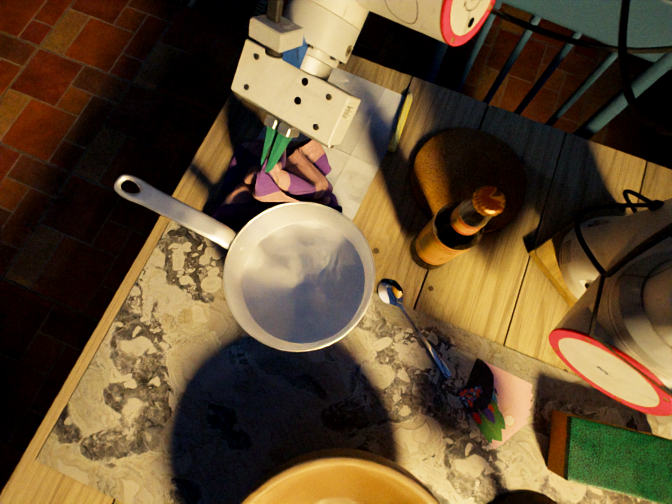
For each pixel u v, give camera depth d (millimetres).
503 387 522
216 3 1611
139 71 1525
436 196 583
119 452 494
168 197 468
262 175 455
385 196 594
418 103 638
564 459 467
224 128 619
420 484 383
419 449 502
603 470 457
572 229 562
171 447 496
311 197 539
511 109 1513
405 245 574
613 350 328
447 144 606
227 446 498
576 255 522
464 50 1581
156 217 1369
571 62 1577
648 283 305
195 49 1556
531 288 561
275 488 405
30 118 1461
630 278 321
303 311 539
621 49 282
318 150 587
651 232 391
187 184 593
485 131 627
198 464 492
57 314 1276
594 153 620
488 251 575
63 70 1518
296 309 540
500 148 606
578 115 1512
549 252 557
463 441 505
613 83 1554
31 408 1201
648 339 298
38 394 1211
